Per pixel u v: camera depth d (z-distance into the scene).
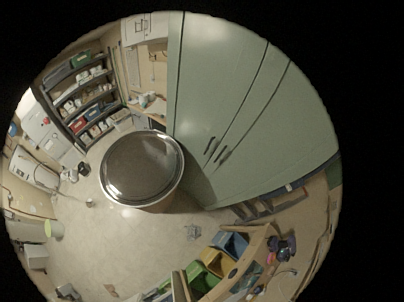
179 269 1.081
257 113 0.217
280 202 0.676
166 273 1.053
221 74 0.196
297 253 0.227
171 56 0.211
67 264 0.831
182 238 1.250
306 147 0.116
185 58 0.202
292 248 0.211
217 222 1.334
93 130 1.588
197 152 0.651
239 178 0.517
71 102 0.794
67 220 1.180
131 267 1.053
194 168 0.807
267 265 0.360
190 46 0.138
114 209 1.343
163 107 0.835
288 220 0.583
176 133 0.658
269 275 0.297
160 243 1.215
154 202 0.520
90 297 0.619
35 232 0.536
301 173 0.174
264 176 0.365
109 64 0.736
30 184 0.624
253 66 0.091
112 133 1.879
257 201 0.984
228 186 0.646
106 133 1.827
